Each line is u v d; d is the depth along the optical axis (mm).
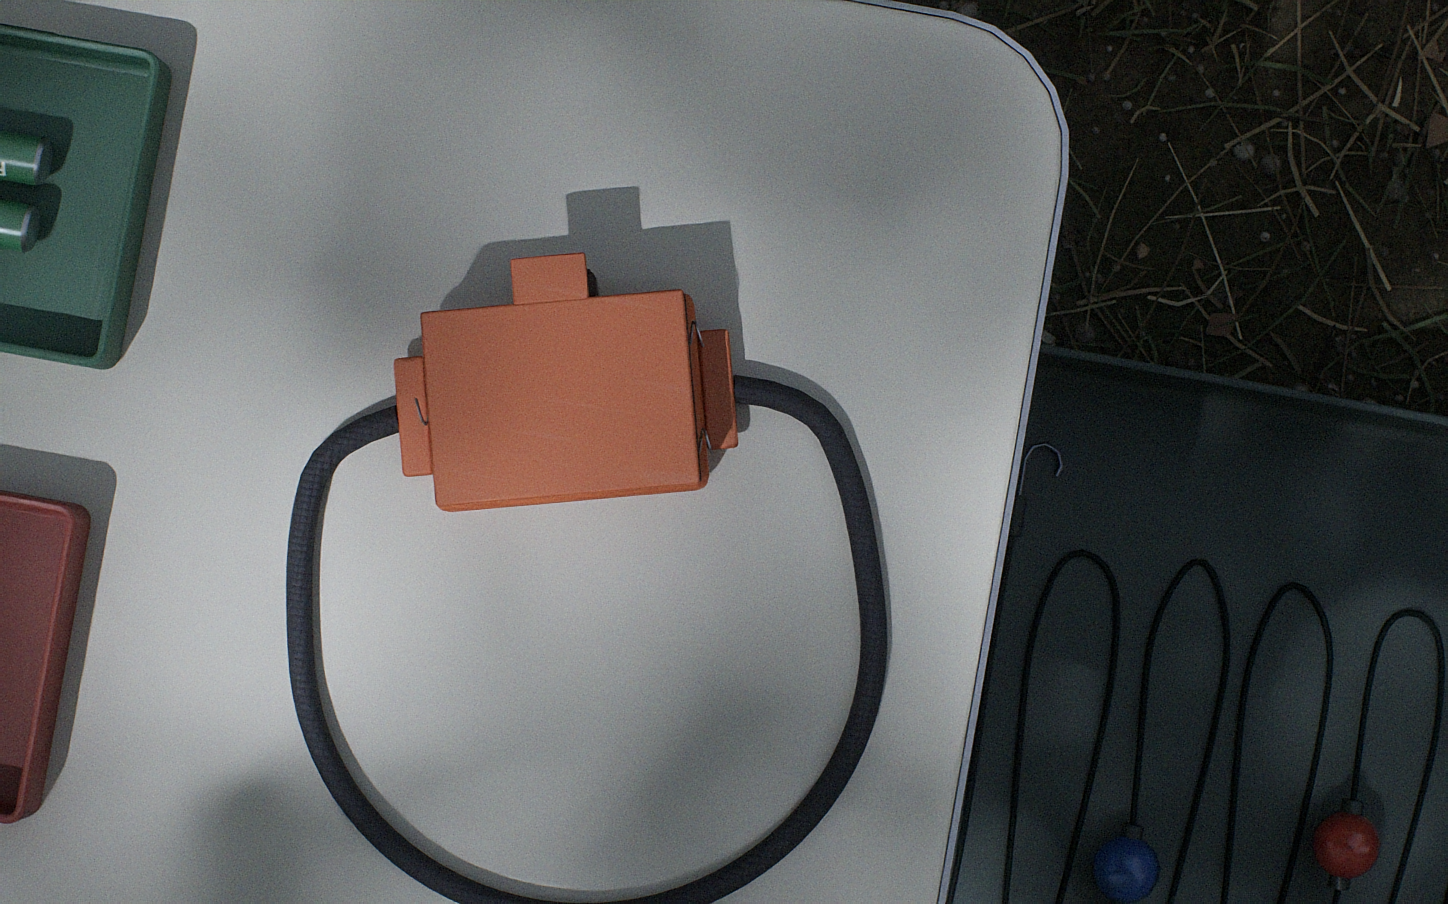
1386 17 1272
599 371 532
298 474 561
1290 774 1250
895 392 561
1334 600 1253
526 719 559
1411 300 1268
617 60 564
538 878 558
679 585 560
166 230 563
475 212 563
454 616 560
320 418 561
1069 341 1267
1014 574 1254
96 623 560
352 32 564
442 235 563
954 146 563
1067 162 564
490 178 563
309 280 562
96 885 558
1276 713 1252
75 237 561
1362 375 1266
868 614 554
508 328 532
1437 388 1266
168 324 562
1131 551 1254
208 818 558
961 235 563
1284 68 1267
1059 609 1253
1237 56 1265
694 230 563
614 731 559
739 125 564
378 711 559
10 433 561
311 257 563
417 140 563
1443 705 1252
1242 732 1249
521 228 563
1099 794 1250
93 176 561
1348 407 1192
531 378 532
